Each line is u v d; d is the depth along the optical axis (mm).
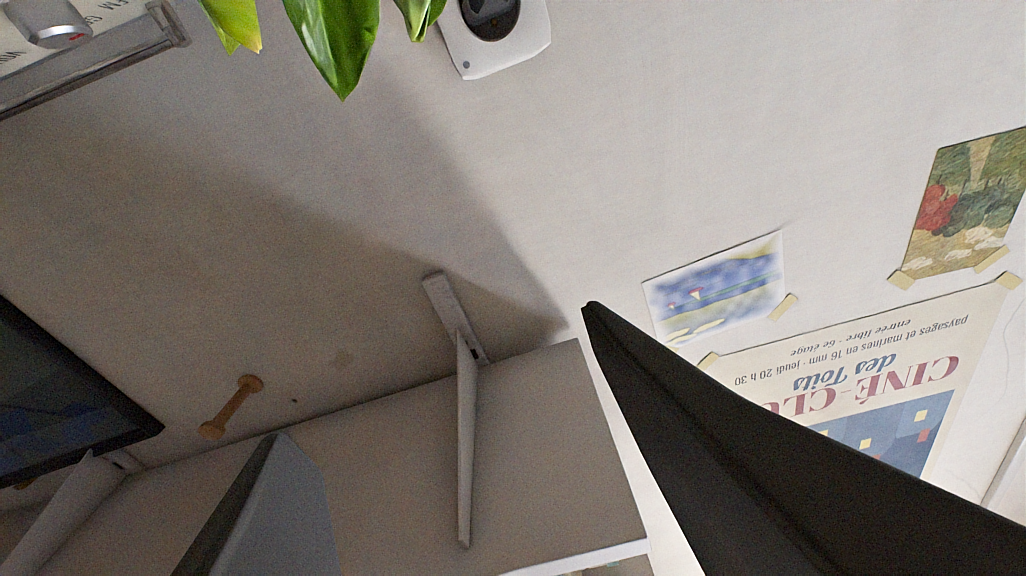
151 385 419
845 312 433
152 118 292
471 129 311
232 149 307
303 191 327
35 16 167
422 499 298
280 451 57
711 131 325
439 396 399
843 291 418
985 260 408
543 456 295
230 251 349
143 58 219
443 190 334
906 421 537
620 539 228
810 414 516
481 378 402
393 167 322
